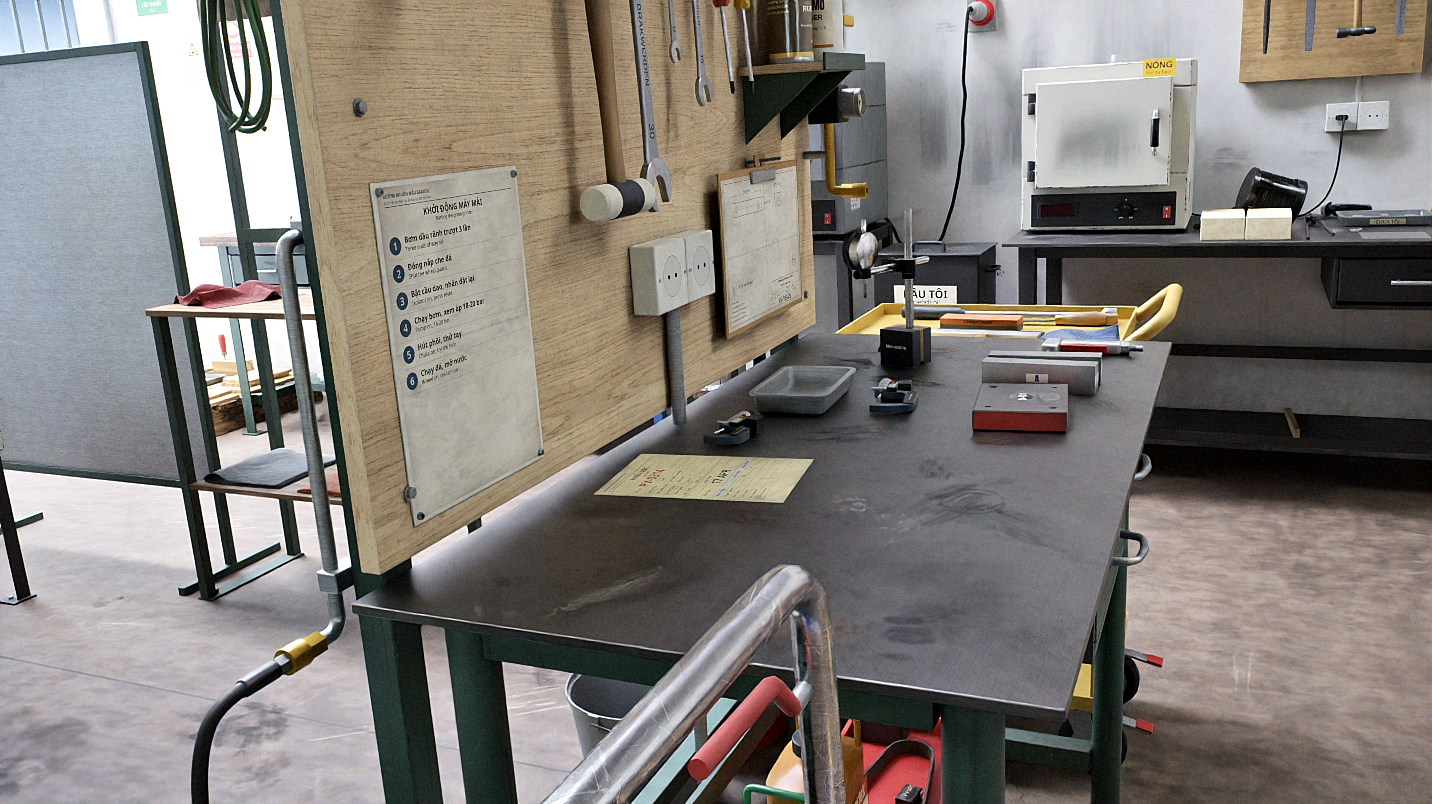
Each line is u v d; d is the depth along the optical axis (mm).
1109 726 1936
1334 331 3808
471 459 1128
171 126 5610
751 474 1298
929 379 1681
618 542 1119
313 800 2249
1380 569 2994
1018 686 806
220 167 5550
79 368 3497
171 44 5482
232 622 3090
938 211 4230
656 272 1394
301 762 2386
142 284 3302
